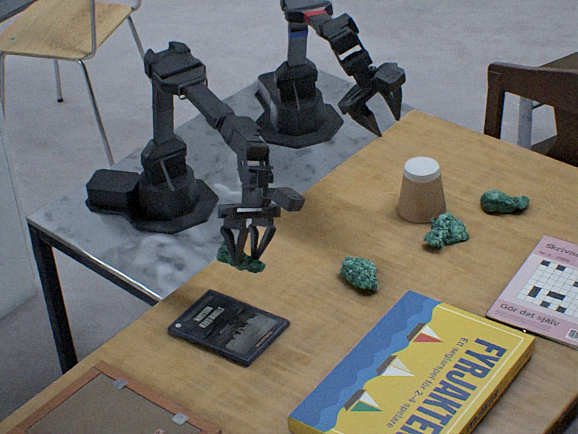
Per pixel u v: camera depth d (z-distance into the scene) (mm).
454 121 4392
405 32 4944
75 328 3621
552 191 2719
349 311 2441
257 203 2343
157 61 2540
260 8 5190
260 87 3219
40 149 4417
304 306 2462
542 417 2175
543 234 2598
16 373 3479
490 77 2872
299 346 2369
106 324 3628
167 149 2763
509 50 4780
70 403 2253
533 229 2614
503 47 4802
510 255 2549
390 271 2533
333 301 2469
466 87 4575
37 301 3732
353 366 2251
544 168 2791
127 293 3737
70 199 2925
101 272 2750
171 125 2728
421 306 2372
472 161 2831
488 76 2883
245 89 3281
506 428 2160
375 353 2275
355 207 2717
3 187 3507
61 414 2231
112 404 2245
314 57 4823
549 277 2471
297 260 2581
